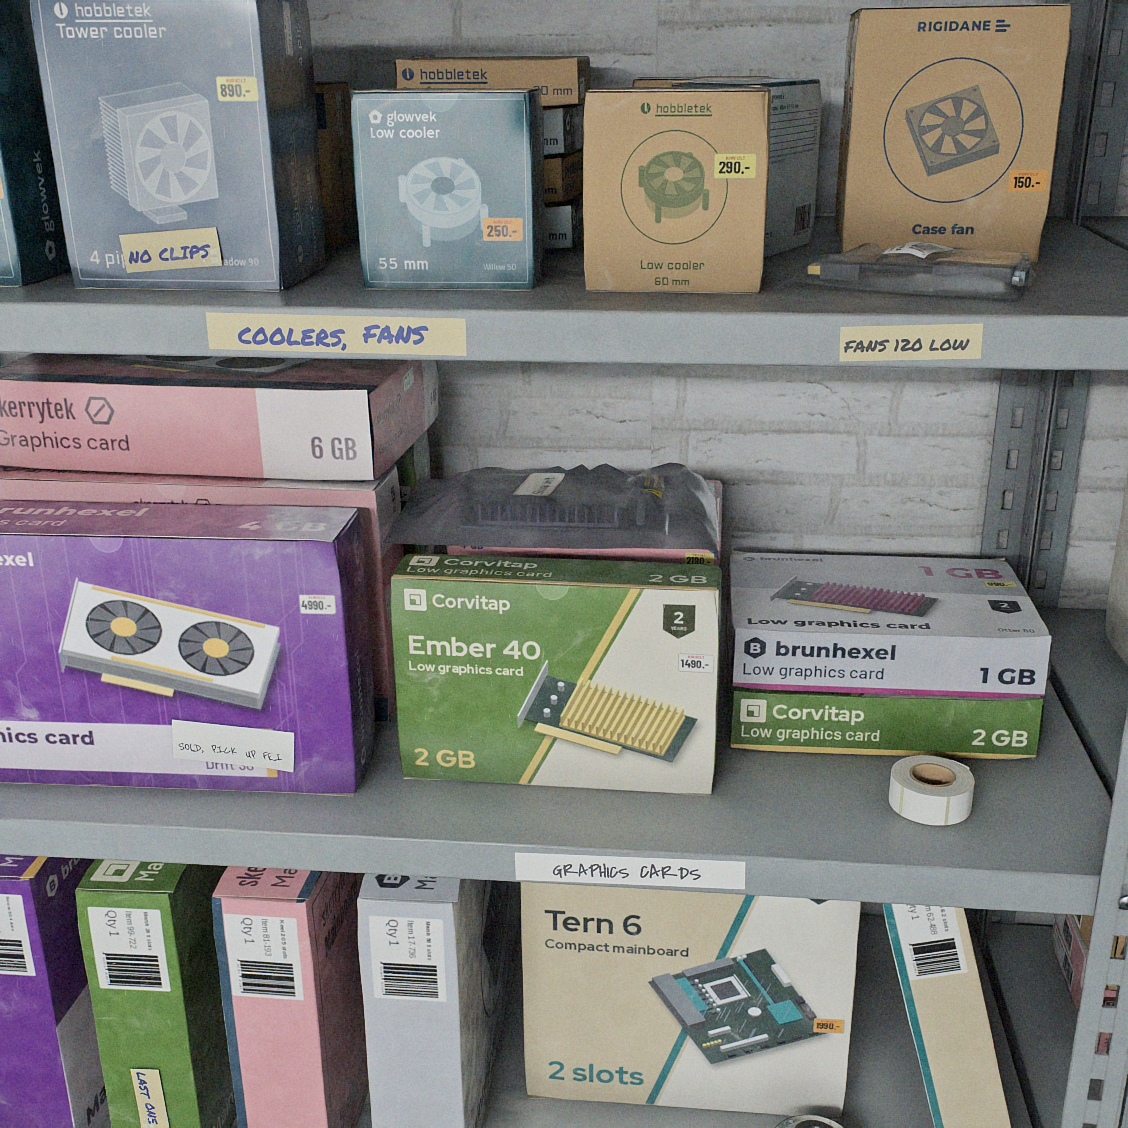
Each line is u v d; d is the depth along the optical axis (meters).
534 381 1.209
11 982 1.009
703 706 0.894
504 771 0.930
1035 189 0.849
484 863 0.873
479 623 0.890
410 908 0.945
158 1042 1.004
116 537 0.865
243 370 0.999
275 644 0.883
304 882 0.962
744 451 1.212
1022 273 0.762
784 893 0.857
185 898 0.985
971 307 0.728
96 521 0.891
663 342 0.733
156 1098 1.022
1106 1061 0.874
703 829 0.879
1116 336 0.707
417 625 0.897
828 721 0.960
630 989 1.078
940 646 0.930
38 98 0.817
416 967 0.962
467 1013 1.009
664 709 0.898
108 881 0.968
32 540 0.870
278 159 0.774
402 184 0.772
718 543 1.050
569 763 0.922
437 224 0.779
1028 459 1.173
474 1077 1.054
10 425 0.989
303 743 0.910
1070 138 1.074
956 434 1.186
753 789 0.926
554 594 0.876
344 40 1.118
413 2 1.102
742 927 1.045
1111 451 1.177
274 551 0.859
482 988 1.077
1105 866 0.821
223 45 0.744
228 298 0.773
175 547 0.864
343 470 0.960
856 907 1.028
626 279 0.779
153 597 0.877
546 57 0.936
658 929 1.053
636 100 0.742
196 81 0.752
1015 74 0.826
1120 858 0.818
